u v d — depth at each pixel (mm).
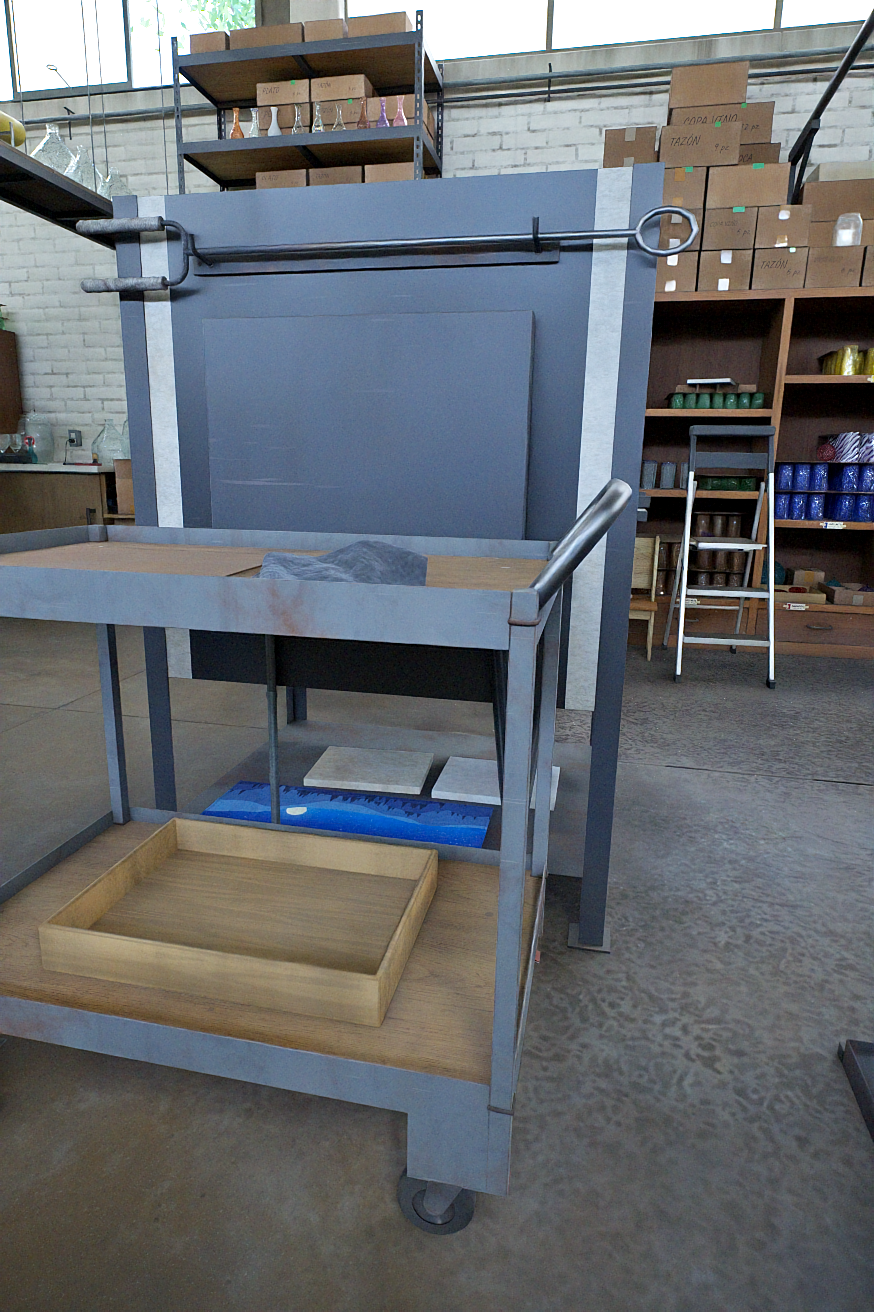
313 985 1001
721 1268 940
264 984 1018
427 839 1689
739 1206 1020
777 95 4082
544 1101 1184
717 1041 1315
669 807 2230
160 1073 1225
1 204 5136
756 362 4357
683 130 3699
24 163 3196
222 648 1601
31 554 1175
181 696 3209
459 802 1882
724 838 2046
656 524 4671
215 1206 1007
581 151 4332
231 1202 1013
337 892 1285
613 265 1282
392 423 1370
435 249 1328
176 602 811
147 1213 996
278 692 3290
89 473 4520
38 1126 1123
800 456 4417
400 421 1366
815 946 1585
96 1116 1142
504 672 1426
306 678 1575
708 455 3653
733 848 1993
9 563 1066
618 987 1448
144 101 4781
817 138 4082
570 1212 1008
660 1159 1088
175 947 1039
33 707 3042
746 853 1968
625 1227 989
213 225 1409
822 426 4359
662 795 2311
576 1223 993
